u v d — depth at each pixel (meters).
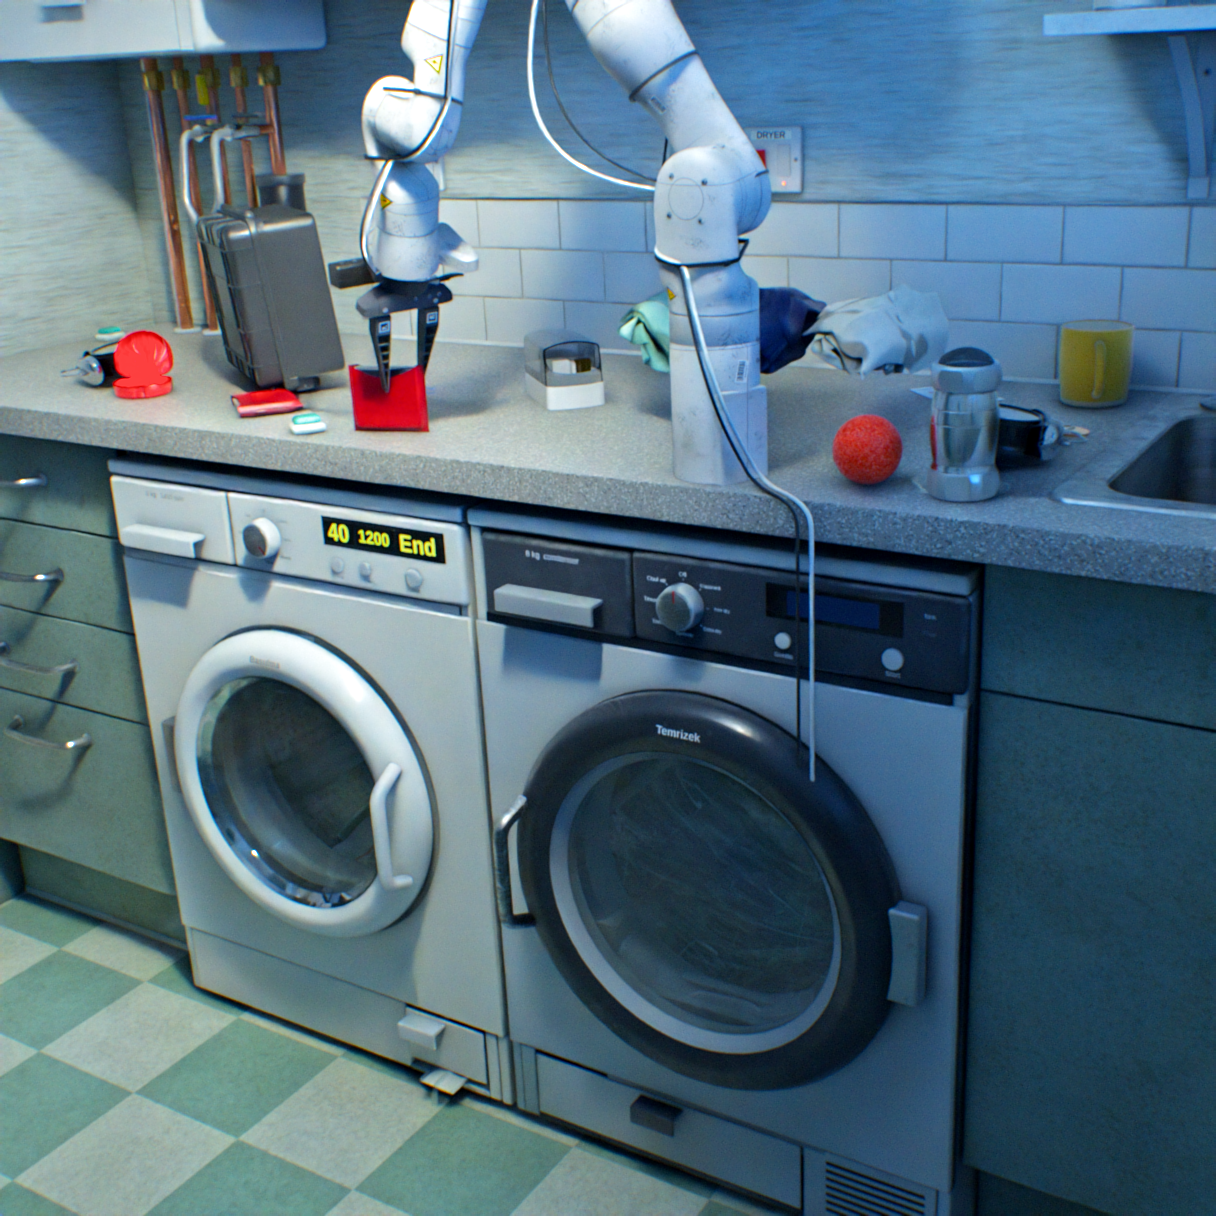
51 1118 2.079
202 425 1.940
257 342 2.030
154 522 2.041
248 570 1.981
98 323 2.701
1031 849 1.528
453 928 1.983
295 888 2.088
